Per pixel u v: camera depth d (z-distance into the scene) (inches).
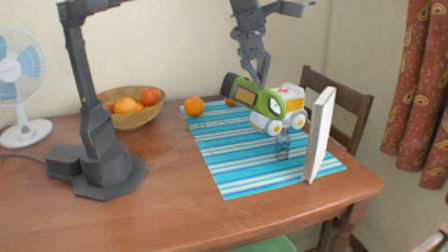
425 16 26.45
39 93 39.29
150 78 45.16
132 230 21.06
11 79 28.91
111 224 21.45
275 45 50.45
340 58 50.97
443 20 23.46
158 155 31.48
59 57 38.41
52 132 35.70
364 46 44.44
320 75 43.23
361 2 42.96
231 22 45.90
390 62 39.65
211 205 24.27
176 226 21.80
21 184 24.91
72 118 40.02
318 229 58.20
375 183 26.75
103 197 23.92
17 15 33.39
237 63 49.42
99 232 20.50
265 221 22.52
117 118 32.82
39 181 25.70
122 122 33.53
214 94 50.40
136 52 42.59
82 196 23.99
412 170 30.86
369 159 46.99
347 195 25.27
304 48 52.79
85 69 22.84
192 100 39.33
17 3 32.69
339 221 30.64
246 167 29.65
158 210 23.40
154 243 20.01
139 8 39.92
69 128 36.96
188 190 26.07
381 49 40.94
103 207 23.22
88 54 39.95
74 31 21.08
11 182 24.99
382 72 41.59
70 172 26.21
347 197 25.00
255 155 31.81
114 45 40.89
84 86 22.80
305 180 27.60
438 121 28.78
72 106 42.21
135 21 40.53
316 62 55.09
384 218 44.16
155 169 28.98
